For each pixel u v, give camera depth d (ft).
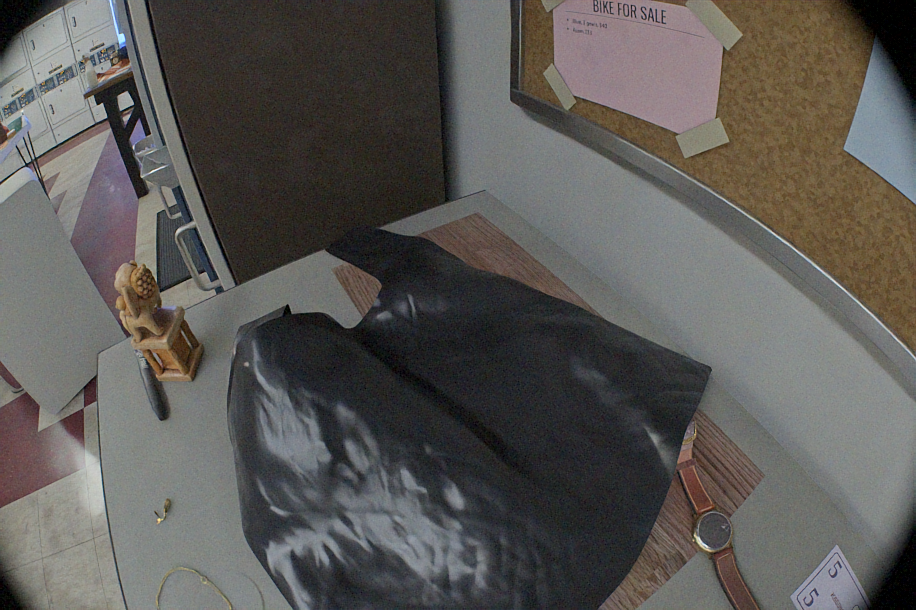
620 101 1.064
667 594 0.736
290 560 0.811
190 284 6.244
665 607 0.716
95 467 4.032
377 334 1.271
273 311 1.299
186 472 0.980
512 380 1.135
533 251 1.519
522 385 1.122
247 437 0.881
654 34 0.858
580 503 0.882
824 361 0.843
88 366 4.827
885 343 0.608
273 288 1.450
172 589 0.759
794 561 0.713
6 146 6.221
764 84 0.683
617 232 1.399
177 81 1.193
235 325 1.338
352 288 1.426
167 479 0.962
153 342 1.054
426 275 1.347
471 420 1.013
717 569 0.737
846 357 0.776
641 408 1.007
